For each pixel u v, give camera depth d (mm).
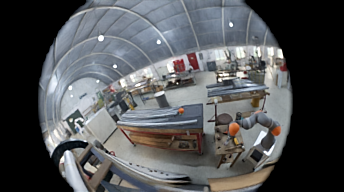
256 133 1277
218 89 2236
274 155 532
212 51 6484
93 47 4136
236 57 5769
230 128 785
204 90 4285
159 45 6687
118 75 10734
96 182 250
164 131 1503
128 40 5548
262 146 620
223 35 4564
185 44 6368
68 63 2831
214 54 6562
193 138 1728
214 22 3826
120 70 9860
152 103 5057
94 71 8605
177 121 1505
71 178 150
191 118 1443
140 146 2472
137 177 318
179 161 1694
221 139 1076
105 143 3018
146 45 6621
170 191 210
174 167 1591
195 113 1511
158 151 2136
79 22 1068
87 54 4401
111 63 8311
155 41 6236
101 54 5939
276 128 402
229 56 4742
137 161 1977
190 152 1810
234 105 2499
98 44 4215
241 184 218
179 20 4143
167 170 1567
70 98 6972
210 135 2000
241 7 1623
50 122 1534
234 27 3578
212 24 4054
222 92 2027
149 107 4728
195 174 1284
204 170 1286
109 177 1047
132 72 10149
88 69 7237
